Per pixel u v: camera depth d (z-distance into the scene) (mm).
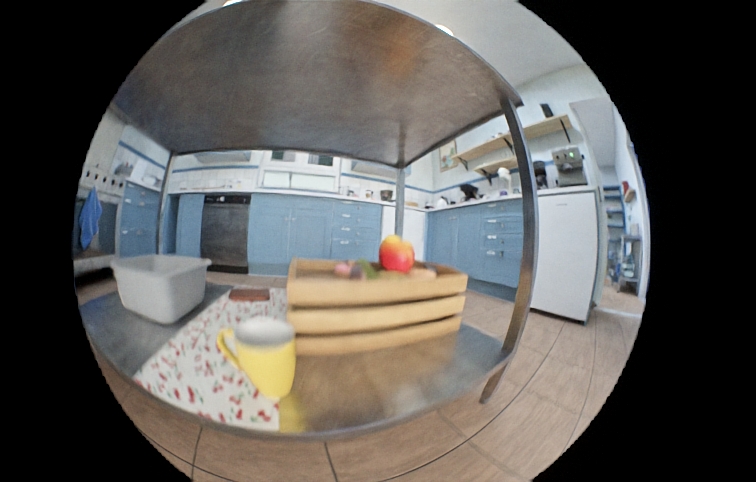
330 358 310
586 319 389
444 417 280
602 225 491
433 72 272
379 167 2315
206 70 166
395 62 263
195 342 229
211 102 303
